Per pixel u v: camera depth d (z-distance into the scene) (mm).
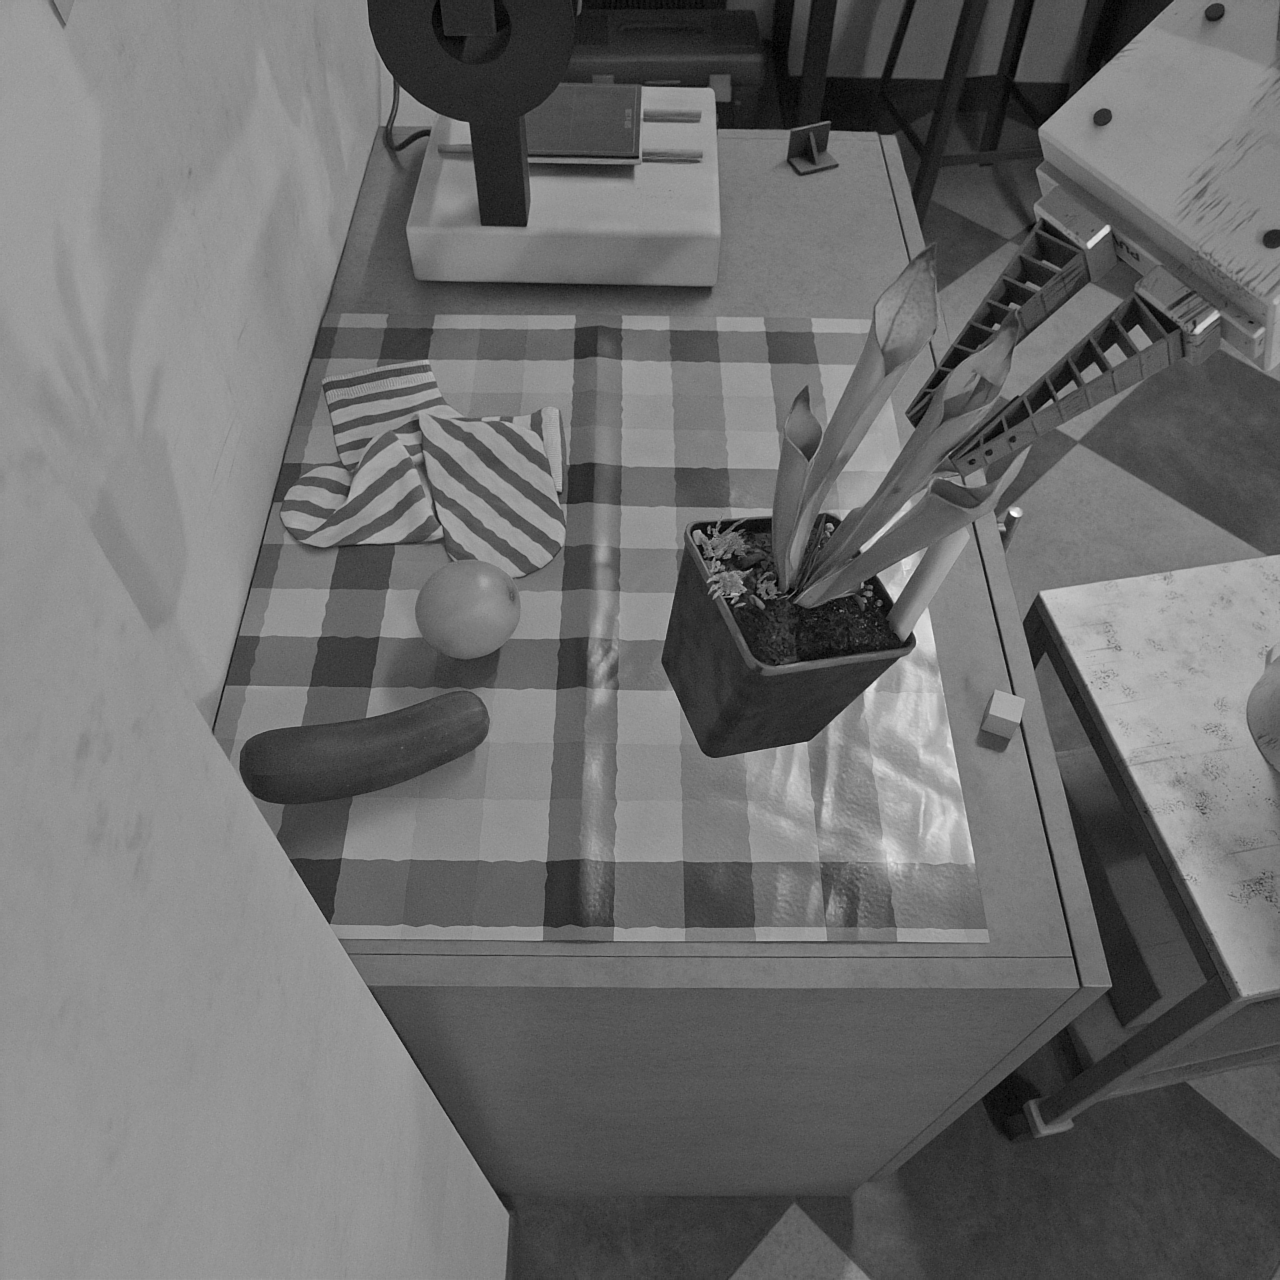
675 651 462
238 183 735
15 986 213
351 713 701
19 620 214
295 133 857
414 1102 621
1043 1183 1222
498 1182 1137
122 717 259
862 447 850
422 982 600
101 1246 247
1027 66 2508
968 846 652
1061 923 625
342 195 1000
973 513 327
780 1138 943
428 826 655
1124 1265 1173
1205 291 354
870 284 973
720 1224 1194
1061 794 676
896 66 2512
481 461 821
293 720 697
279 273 824
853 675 424
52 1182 226
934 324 353
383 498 788
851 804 667
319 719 698
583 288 964
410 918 621
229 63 713
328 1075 440
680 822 658
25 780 217
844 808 666
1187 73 355
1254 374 2045
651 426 859
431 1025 662
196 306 667
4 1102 209
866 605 433
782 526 397
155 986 277
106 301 551
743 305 953
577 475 824
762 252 999
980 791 675
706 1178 1113
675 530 796
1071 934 623
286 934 386
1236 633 996
